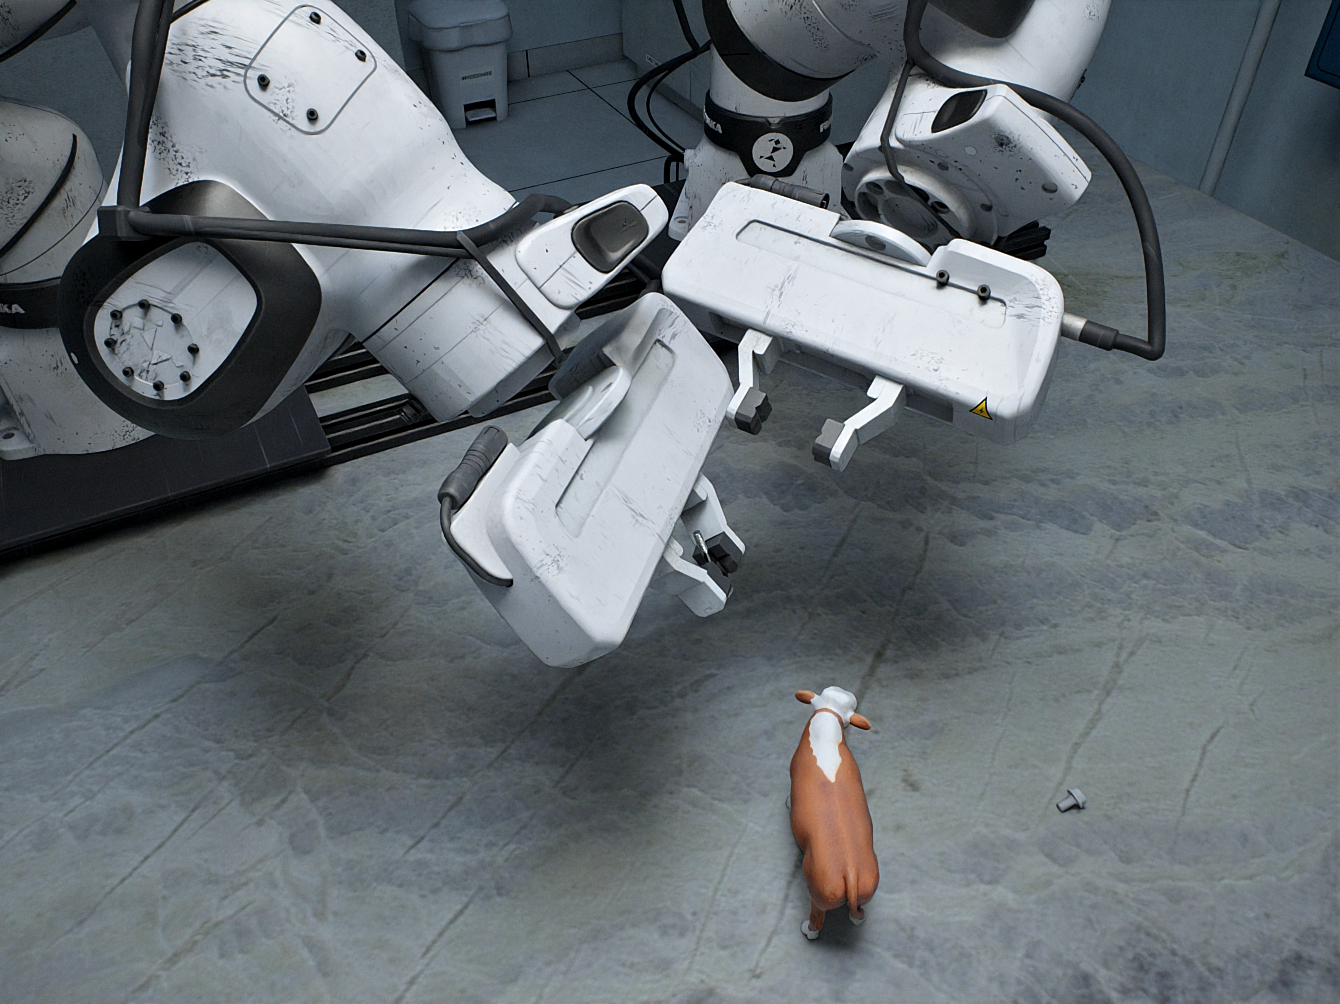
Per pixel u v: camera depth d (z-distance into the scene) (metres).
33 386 0.788
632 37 3.442
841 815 0.540
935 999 0.540
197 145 0.388
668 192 1.147
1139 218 0.493
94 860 0.603
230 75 0.376
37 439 0.813
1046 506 0.818
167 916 0.578
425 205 0.403
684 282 0.546
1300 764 0.642
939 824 0.615
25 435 0.824
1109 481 0.839
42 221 0.721
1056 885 0.585
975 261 0.497
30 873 0.597
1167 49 2.231
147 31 0.368
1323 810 0.618
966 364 0.488
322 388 0.940
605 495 0.439
